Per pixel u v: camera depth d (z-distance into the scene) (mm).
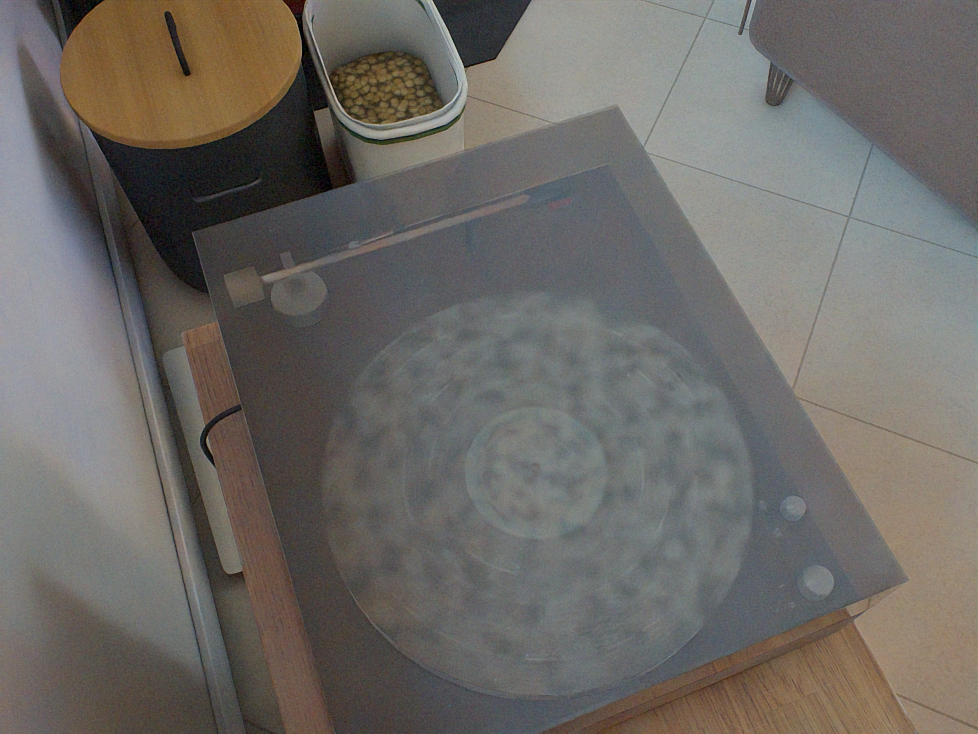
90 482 1011
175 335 1595
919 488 1438
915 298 1605
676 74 1871
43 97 1459
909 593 1360
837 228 1680
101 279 1426
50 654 745
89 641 842
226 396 790
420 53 1657
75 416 1040
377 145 1418
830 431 1487
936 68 1385
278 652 687
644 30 1934
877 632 1334
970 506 1423
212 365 805
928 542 1397
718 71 1873
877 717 658
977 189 1441
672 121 1811
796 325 1583
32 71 1444
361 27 1625
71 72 1321
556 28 1941
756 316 1593
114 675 878
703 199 1717
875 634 1333
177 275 1621
